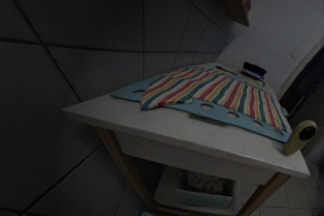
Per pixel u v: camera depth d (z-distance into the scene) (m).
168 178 0.471
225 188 0.681
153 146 0.150
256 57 0.719
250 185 1.046
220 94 0.274
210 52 0.445
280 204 1.118
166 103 0.138
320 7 0.321
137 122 0.087
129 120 0.074
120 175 0.140
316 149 1.893
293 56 0.759
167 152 0.178
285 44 0.652
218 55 0.597
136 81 0.098
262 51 0.681
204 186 0.529
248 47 0.618
